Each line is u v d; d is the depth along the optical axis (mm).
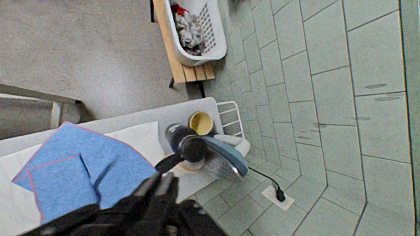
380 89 323
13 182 261
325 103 433
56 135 298
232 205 507
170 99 1259
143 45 1152
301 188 510
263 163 747
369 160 374
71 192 298
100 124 340
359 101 361
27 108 806
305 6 414
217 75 1017
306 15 417
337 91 398
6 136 763
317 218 388
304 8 417
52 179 290
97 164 331
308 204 438
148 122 399
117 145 356
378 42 308
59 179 295
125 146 365
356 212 380
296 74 491
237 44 731
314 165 520
